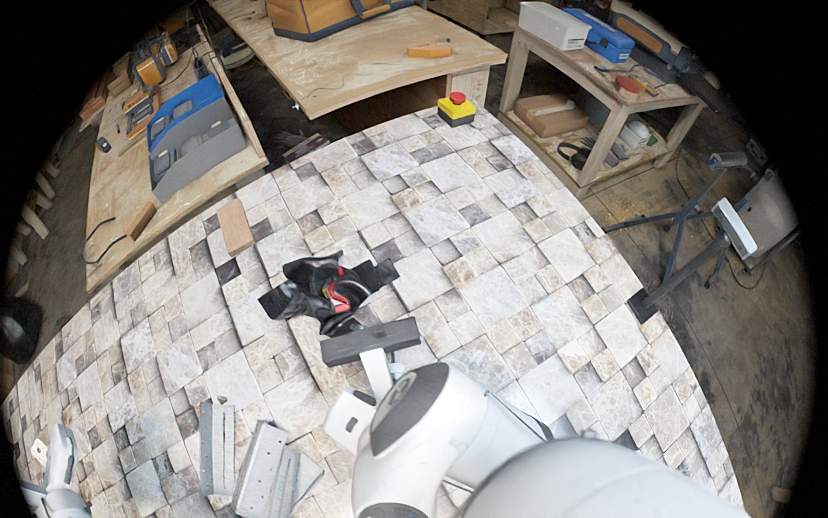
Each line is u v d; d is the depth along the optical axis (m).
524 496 0.119
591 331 0.650
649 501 0.084
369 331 0.465
